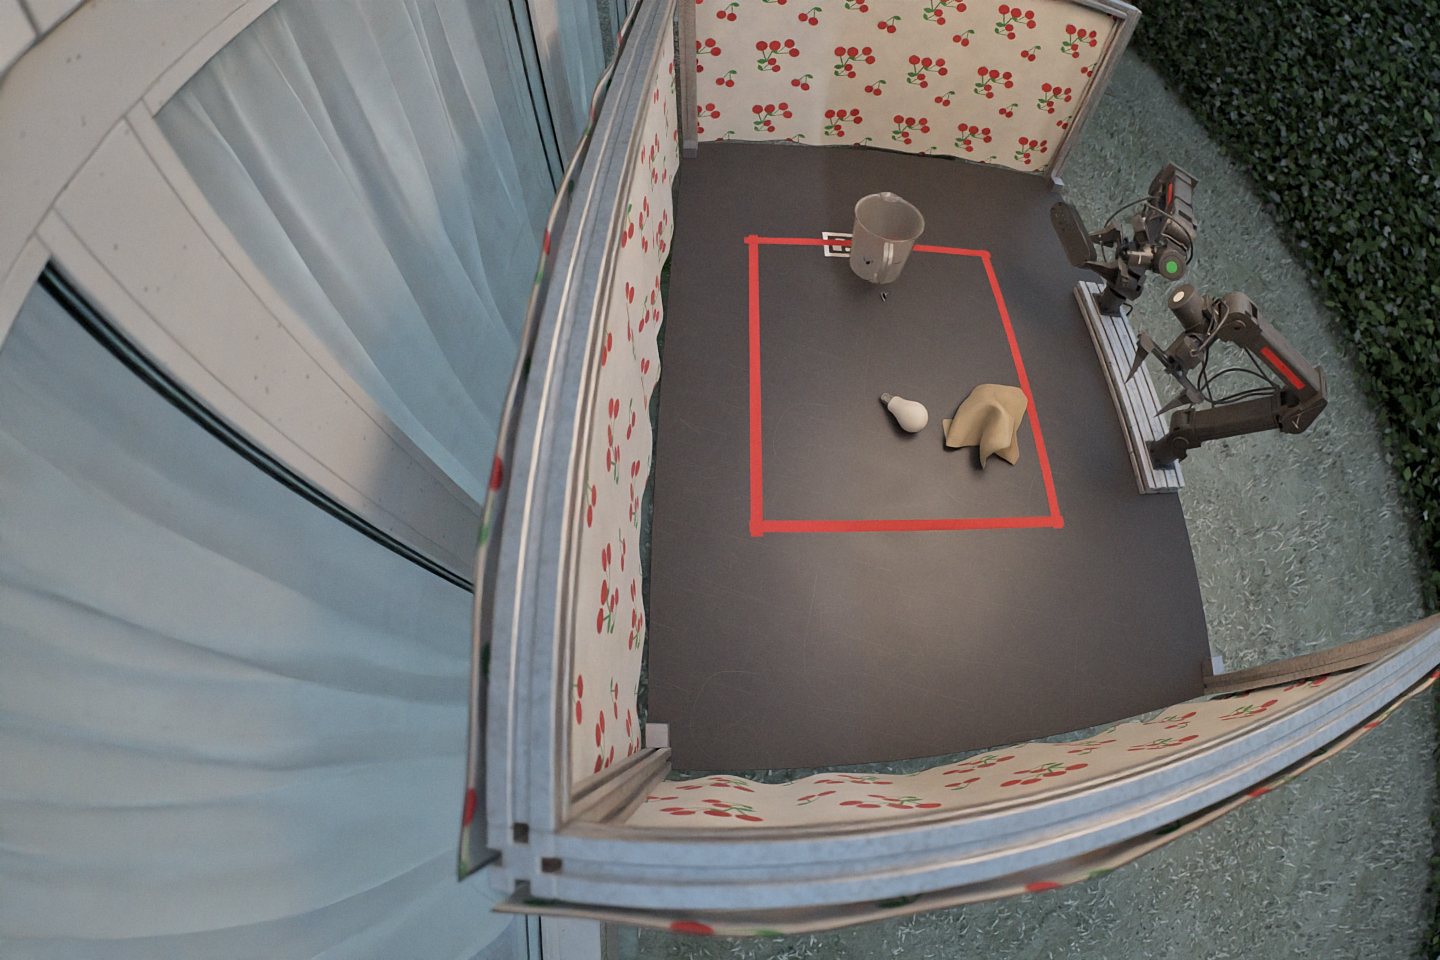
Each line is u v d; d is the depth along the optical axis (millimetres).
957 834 251
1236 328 722
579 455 348
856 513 1030
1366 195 2004
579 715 495
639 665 878
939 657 922
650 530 1721
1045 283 1323
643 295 904
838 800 586
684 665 898
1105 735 825
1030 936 1188
